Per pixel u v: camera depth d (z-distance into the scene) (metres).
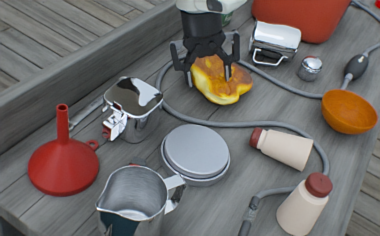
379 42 1.165
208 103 0.827
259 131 0.735
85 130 0.706
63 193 0.595
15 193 0.590
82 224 0.575
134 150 0.695
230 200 0.657
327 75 0.996
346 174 0.755
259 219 0.641
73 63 0.682
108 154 0.677
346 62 1.062
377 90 0.991
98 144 0.686
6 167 0.619
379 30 1.247
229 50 0.991
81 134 0.698
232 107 0.833
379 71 1.062
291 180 0.716
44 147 0.610
